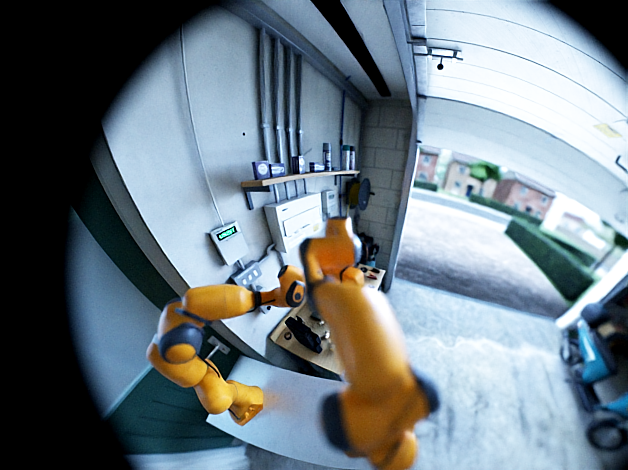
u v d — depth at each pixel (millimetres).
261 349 764
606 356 766
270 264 751
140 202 152
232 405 412
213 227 397
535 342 1778
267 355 821
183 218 283
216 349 534
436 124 880
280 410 526
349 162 994
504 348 1727
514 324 2087
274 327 871
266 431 431
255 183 400
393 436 154
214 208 379
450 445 878
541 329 1990
